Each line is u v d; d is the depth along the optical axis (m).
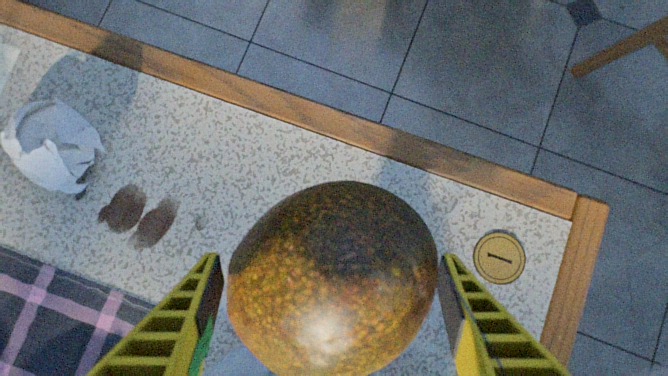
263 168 0.368
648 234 1.098
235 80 0.380
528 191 0.362
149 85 0.380
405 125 1.148
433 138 1.142
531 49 1.178
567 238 0.356
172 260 0.357
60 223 0.362
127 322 0.348
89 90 0.380
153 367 0.116
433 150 0.368
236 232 0.360
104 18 1.204
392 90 1.164
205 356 0.141
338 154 0.369
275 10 1.203
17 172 0.369
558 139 1.139
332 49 1.184
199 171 0.368
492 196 0.362
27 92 0.381
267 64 1.179
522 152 1.134
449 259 0.153
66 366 0.343
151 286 0.354
